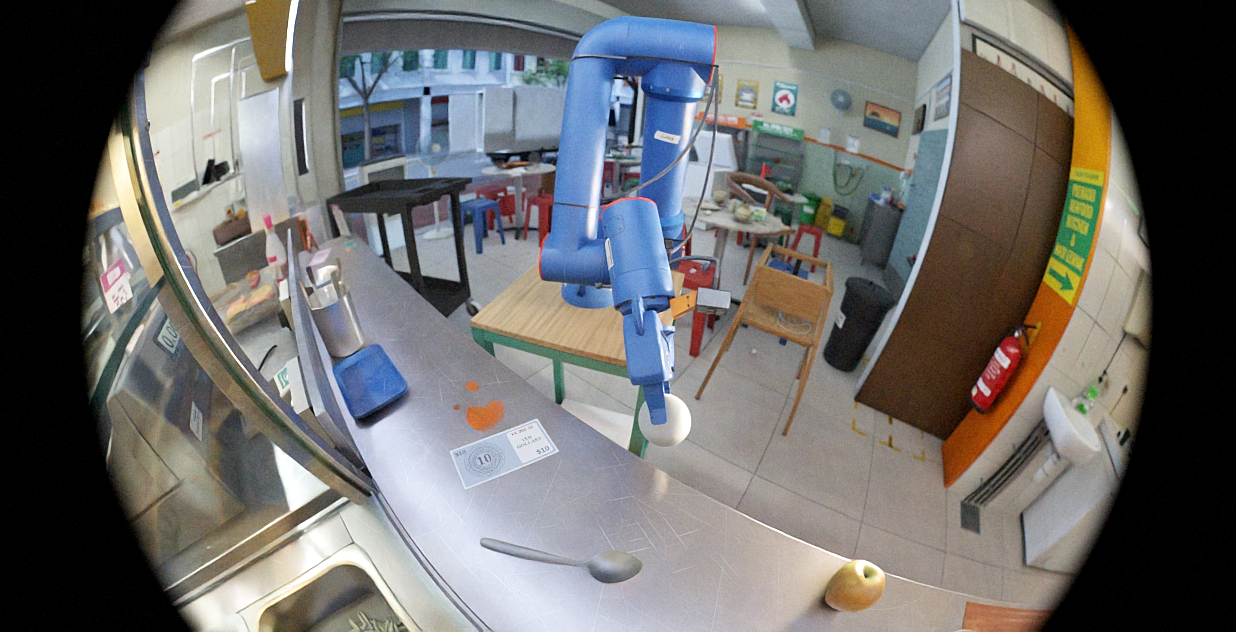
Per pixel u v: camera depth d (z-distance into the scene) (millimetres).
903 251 2856
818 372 1873
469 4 2475
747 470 1289
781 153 5126
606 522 342
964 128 757
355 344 537
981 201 830
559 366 1276
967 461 897
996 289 888
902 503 999
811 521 1030
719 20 4306
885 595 204
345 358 521
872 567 211
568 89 465
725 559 298
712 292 394
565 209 501
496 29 4433
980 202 836
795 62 4171
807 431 1466
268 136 1072
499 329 688
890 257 3266
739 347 2071
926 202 2319
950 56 1434
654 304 400
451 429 435
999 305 888
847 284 1739
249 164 1020
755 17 3754
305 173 1737
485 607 229
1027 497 548
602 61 439
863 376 1653
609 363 649
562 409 496
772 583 262
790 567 277
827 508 1071
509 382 535
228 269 1073
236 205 1535
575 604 249
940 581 569
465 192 5455
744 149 5520
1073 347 381
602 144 493
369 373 495
